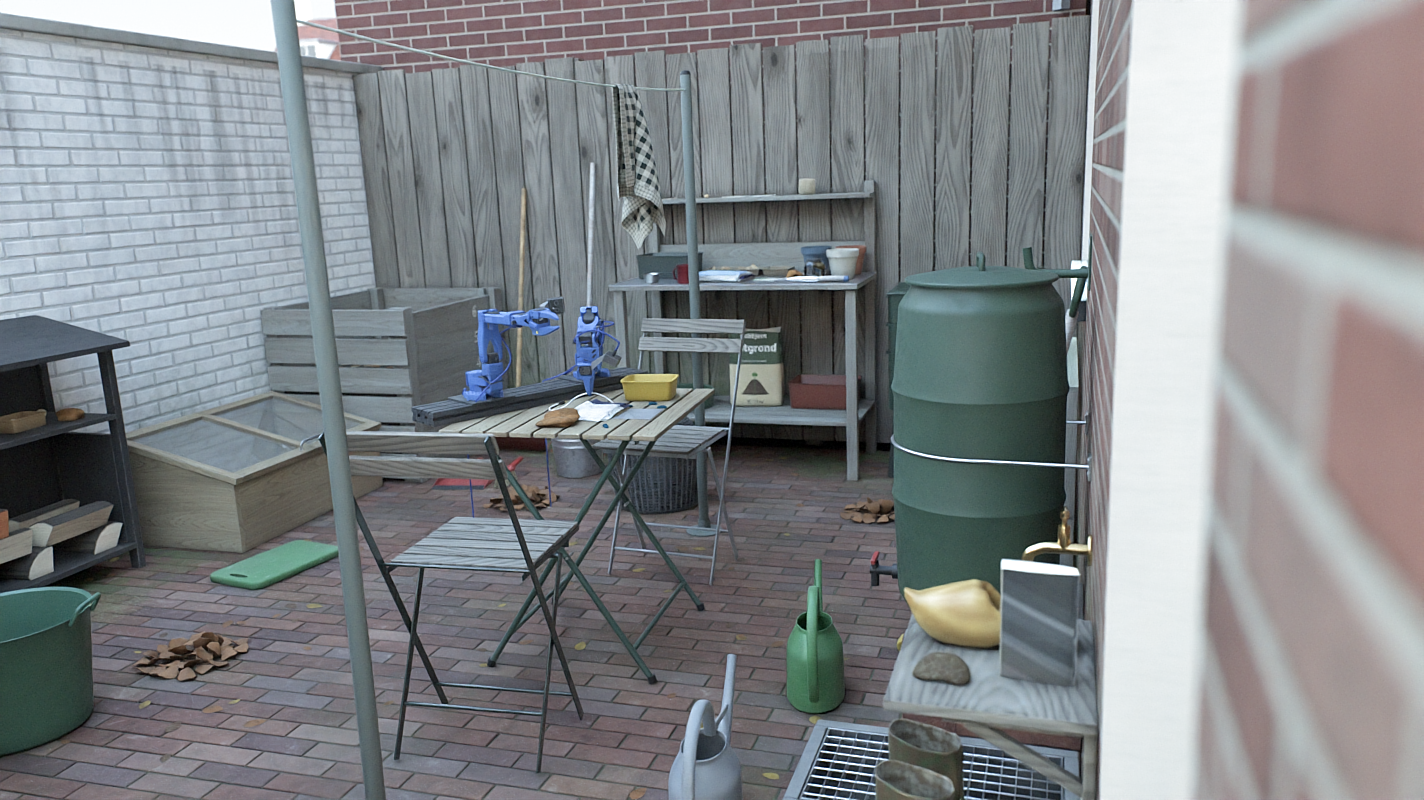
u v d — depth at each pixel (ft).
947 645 5.921
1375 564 0.757
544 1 18.070
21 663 8.793
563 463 16.297
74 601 9.730
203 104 15.474
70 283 13.519
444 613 11.412
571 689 8.804
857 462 15.518
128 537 13.137
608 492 15.482
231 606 11.869
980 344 7.477
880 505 14.186
